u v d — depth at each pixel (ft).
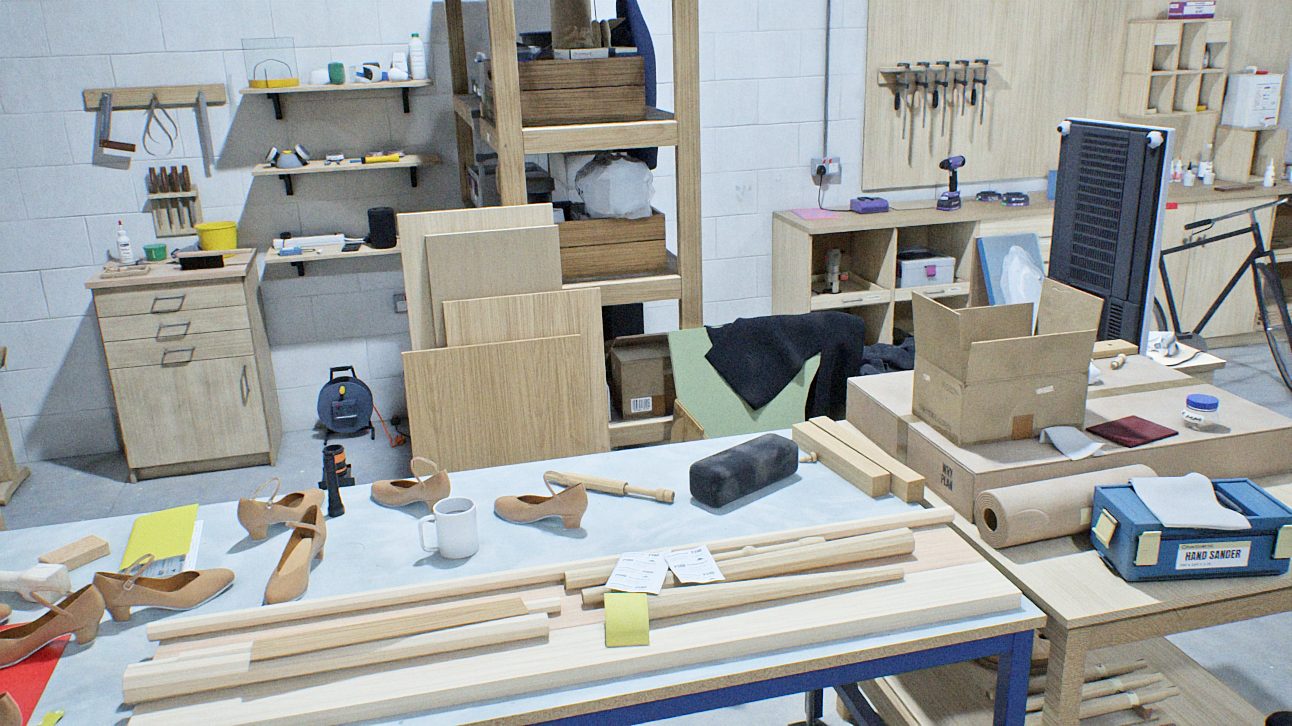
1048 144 18.311
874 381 8.403
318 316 16.060
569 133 9.636
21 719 4.806
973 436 7.085
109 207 14.841
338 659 5.208
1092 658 8.741
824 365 10.687
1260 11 18.577
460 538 6.497
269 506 6.811
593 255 10.390
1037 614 5.748
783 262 17.185
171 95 14.545
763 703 9.596
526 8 15.452
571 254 10.329
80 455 15.785
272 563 6.562
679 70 9.713
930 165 17.854
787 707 9.530
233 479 14.765
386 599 5.795
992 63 17.176
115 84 14.385
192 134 14.825
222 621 5.610
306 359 16.215
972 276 12.156
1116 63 18.163
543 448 10.078
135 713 4.991
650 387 10.830
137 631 5.861
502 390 9.853
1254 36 18.703
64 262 14.912
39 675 5.475
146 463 14.623
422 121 15.568
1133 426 7.287
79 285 15.056
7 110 14.151
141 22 14.235
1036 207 17.042
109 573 5.907
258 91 14.034
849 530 6.397
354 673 5.246
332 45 14.934
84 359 15.383
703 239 17.278
